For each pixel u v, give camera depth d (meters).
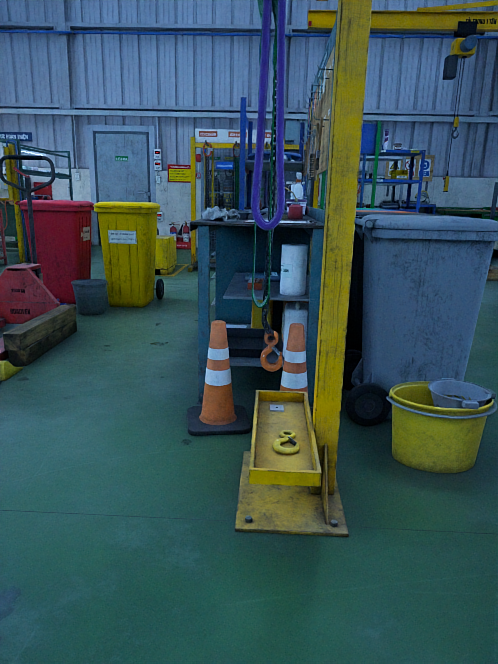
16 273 3.550
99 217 4.261
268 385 2.696
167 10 8.888
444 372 2.199
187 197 9.549
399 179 6.071
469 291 2.083
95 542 1.448
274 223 1.152
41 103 9.243
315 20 7.107
